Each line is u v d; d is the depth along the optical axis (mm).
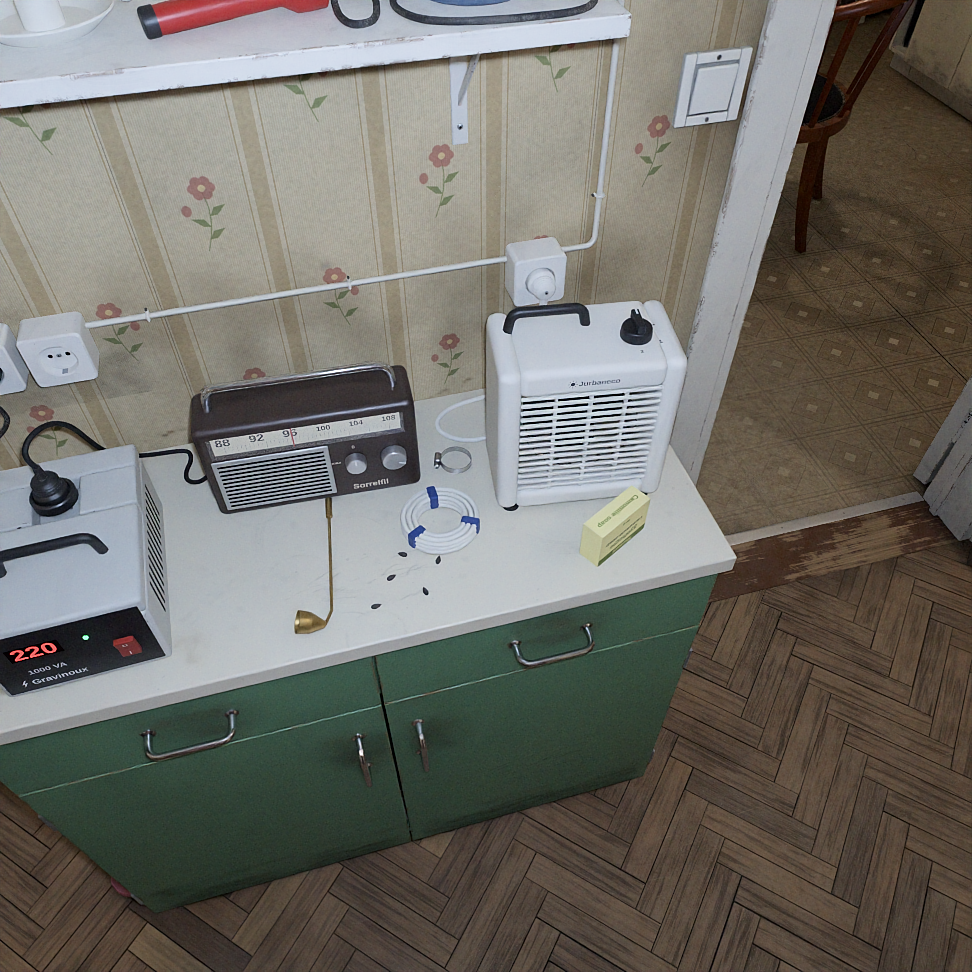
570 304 897
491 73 867
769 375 2419
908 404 2334
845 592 1912
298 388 975
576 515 1038
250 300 982
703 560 991
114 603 806
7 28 640
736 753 1656
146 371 1024
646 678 1219
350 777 1196
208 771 1065
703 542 1009
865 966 1405
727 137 1001
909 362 2456
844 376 2415
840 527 2040
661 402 922
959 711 1714
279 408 953
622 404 915
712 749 1662
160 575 924
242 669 896
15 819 1574
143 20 615
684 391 1308
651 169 1005
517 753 1297
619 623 1069
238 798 1148
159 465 1098
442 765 1253
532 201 993
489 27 645
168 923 1454
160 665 899
